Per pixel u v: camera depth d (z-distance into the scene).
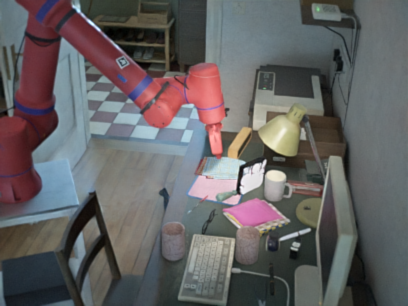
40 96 1.863
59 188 1.964
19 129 1.783
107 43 1.575
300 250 1.703
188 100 1.736
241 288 1.545
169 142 3.847
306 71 3.069
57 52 1.806
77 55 3.432
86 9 5.246
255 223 1.796
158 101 1.592
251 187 1.995
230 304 1.487
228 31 3.180
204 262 1.609
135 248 2.803
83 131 3.613
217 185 2.025
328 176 1.506
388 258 1.395
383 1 1.737
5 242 2.801
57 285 2.104
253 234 1.647
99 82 4.823
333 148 2.089
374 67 1.823
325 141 2.217
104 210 3.094
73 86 3.339
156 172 3.481
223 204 1.921
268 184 1.915
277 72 3.038
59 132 3.186
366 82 1.953
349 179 2.146
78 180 3.370
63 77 3.162
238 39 3.197
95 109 4.310
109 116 4.201
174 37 5.242
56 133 3.139
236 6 3.075
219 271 1.584
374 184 1.668
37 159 2.904
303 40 3.140
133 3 5.147
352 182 2.070
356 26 2.147
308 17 2.213
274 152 2.138
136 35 5.274
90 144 3.791
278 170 2.139
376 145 1.691
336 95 2.772
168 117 1.605
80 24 1.547
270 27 3.129
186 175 2.089
